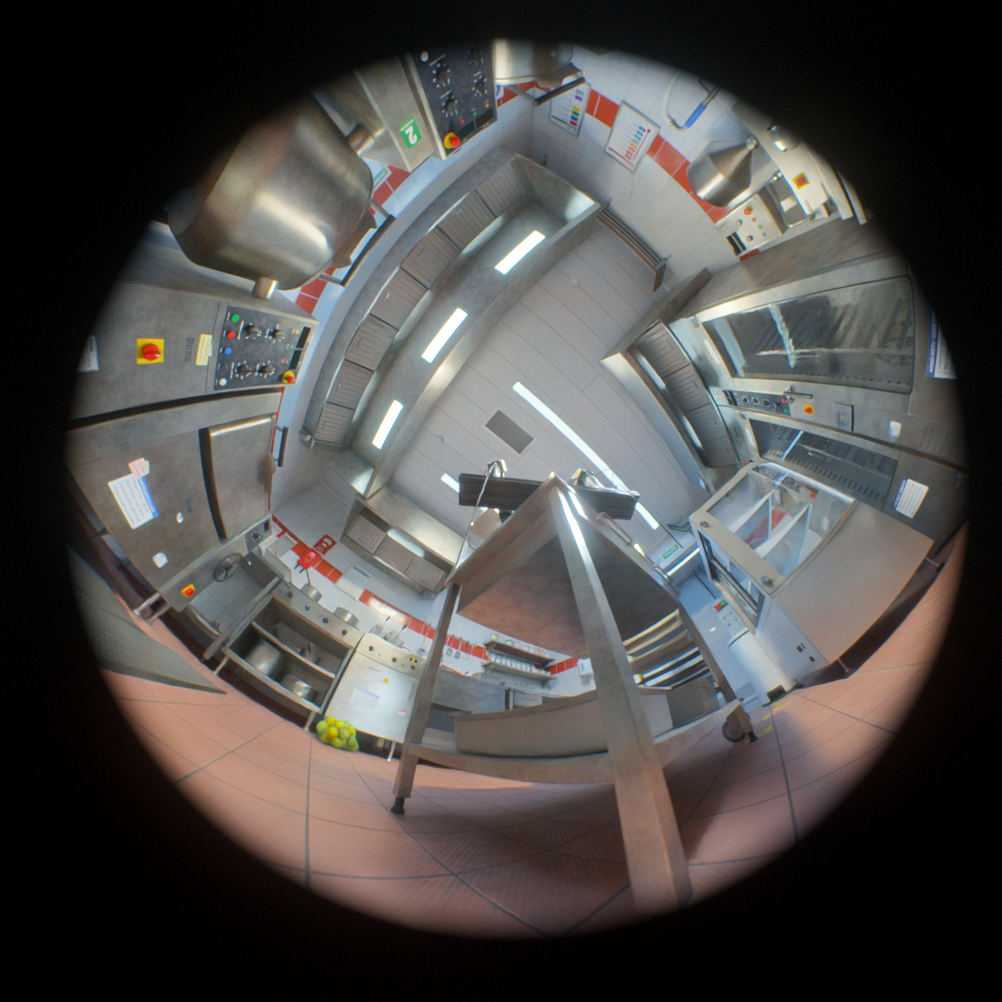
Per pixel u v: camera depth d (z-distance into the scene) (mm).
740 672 1631
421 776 513
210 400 284
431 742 1032
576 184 884
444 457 2499
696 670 720
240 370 342
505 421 2319
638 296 1629
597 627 257
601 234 1313
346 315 1224
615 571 665
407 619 2285
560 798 335
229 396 354
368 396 1914
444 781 507
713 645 2269
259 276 241
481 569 870
